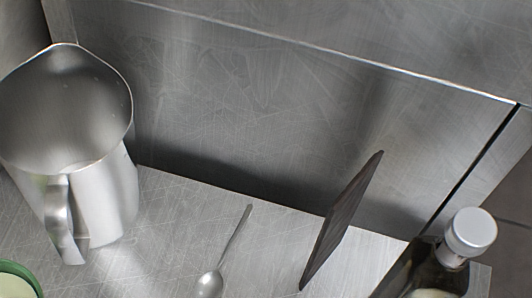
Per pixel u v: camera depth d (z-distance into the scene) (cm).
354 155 57.7
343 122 53.9
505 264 158.9
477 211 41.5
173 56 52.7
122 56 54.7
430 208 61.7
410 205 62.3
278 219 65.3
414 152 54.6
